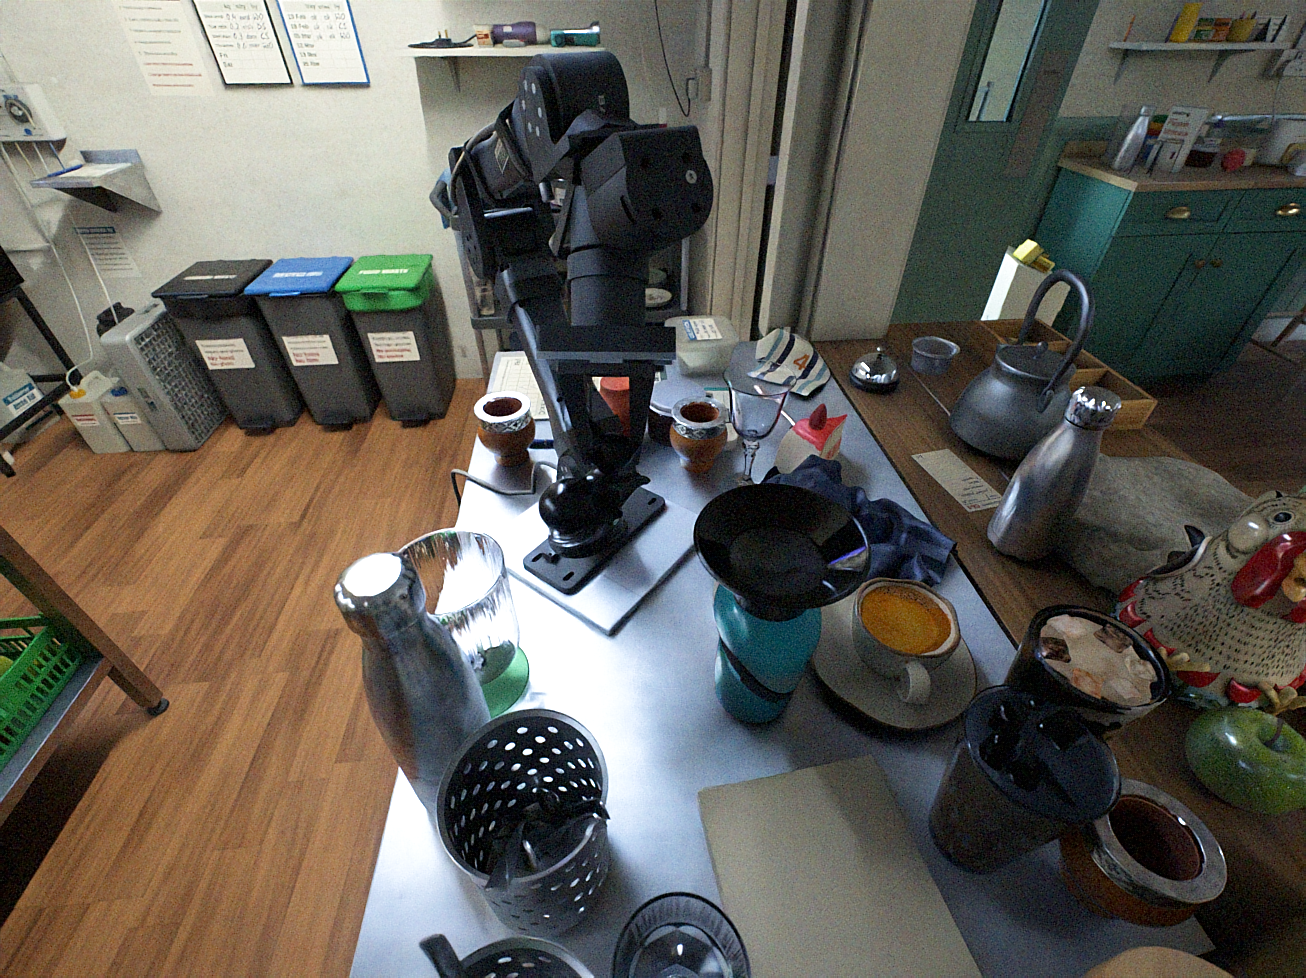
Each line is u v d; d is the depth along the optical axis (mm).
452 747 404
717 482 809
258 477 2257
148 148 2154
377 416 2587
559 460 619
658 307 2262
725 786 484
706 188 364
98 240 2326
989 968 403
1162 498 724
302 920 1171
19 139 2041
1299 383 2809
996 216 1930
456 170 570
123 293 2462
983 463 842
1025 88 1701
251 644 1673
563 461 608
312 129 2166
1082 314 699
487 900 392
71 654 1348
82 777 1387
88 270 2394
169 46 1980
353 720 1496
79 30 1934
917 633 533
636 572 669
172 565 1906
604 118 381
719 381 1023
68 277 2403
